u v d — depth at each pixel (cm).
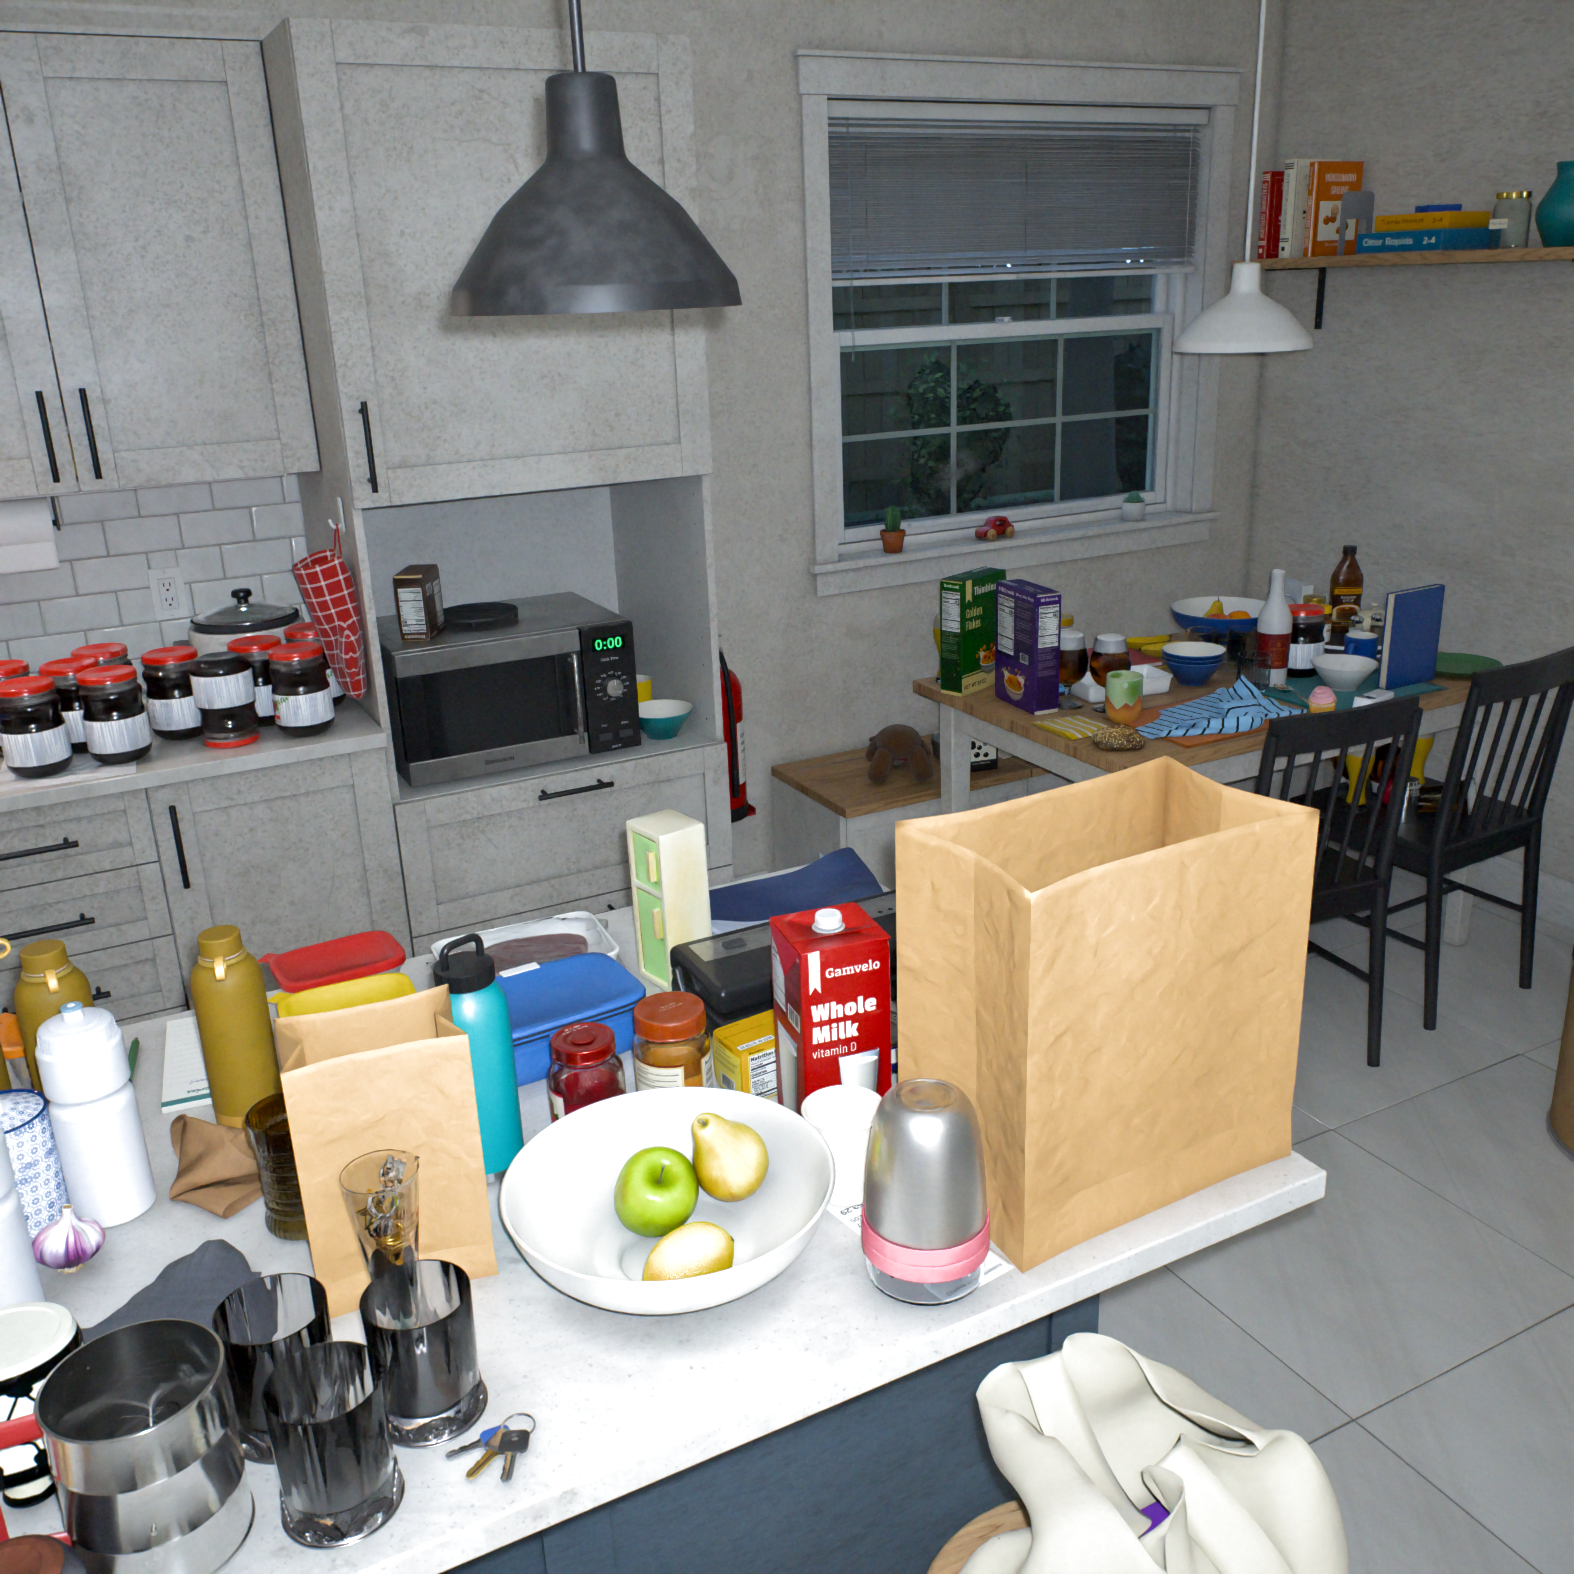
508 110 269.9
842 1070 140.7
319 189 257.9
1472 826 337.3
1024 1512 134.2
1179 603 407.4
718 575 383.6
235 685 277.8
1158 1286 260.5
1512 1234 271.1
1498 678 317.3
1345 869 321.8
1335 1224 275.6
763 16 348.2
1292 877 130.4
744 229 360.6
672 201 124.5
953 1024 131.0
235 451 289.1
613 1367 116.5
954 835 132.4
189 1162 142.1
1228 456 455.9
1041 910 115.4
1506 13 360.7
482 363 280.4
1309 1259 266.3
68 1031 130.9
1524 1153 295.3
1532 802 348.4
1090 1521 105.5
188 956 284.5
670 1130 138.1
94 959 276.3
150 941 280.3
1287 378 443.7
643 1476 108.2
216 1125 146.0
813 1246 130.2
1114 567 446.5
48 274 265.9
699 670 330.7
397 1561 99.8
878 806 375.1
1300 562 452.6
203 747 282.4
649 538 342.9
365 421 268.3
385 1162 116.2
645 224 120.2
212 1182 139.7
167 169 270.8
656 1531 149.5
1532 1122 305.6
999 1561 111.8
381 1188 114.5
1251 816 134.5
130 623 318.6
